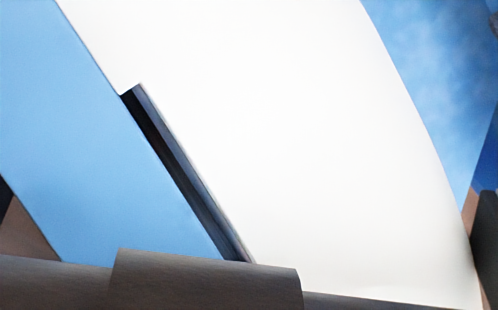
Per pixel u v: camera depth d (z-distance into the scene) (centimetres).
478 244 14.9
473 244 15.1
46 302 6.0
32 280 6.2
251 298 6.0
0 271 6.2
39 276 6.2
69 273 6.3
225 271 6.3
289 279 6.3
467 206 20.9
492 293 14.0
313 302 6.4
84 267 6.5
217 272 6.3
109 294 5.9
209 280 6.2
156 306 5.8
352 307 6.4
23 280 6.1
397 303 6.6
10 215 18.8
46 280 6.2
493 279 14.0
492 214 14.5
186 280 6.1
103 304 6.0
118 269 6.1
